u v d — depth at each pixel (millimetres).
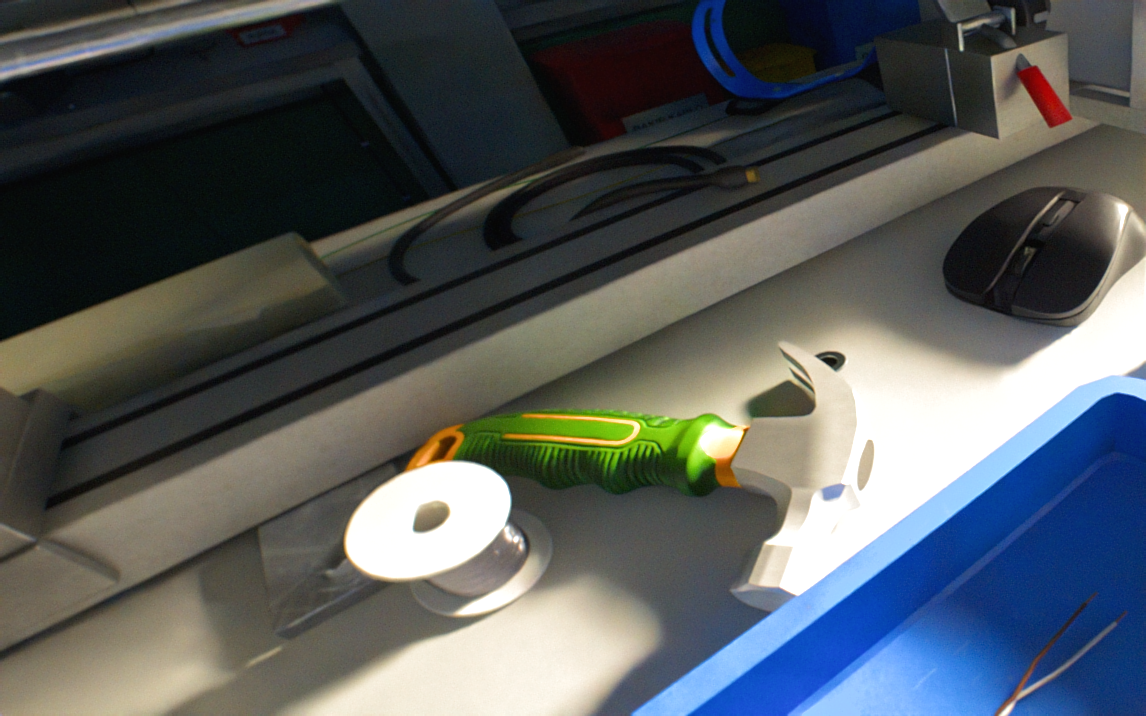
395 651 186
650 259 294
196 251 1617
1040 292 299
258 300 307
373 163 1830
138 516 192
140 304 292
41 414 207
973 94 366
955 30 345
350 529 176
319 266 368
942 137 384
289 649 186
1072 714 162
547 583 206
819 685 169
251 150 1614
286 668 181
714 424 235
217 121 1615
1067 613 187
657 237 310
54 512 184
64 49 114
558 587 204
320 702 172
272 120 1619
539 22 2066
